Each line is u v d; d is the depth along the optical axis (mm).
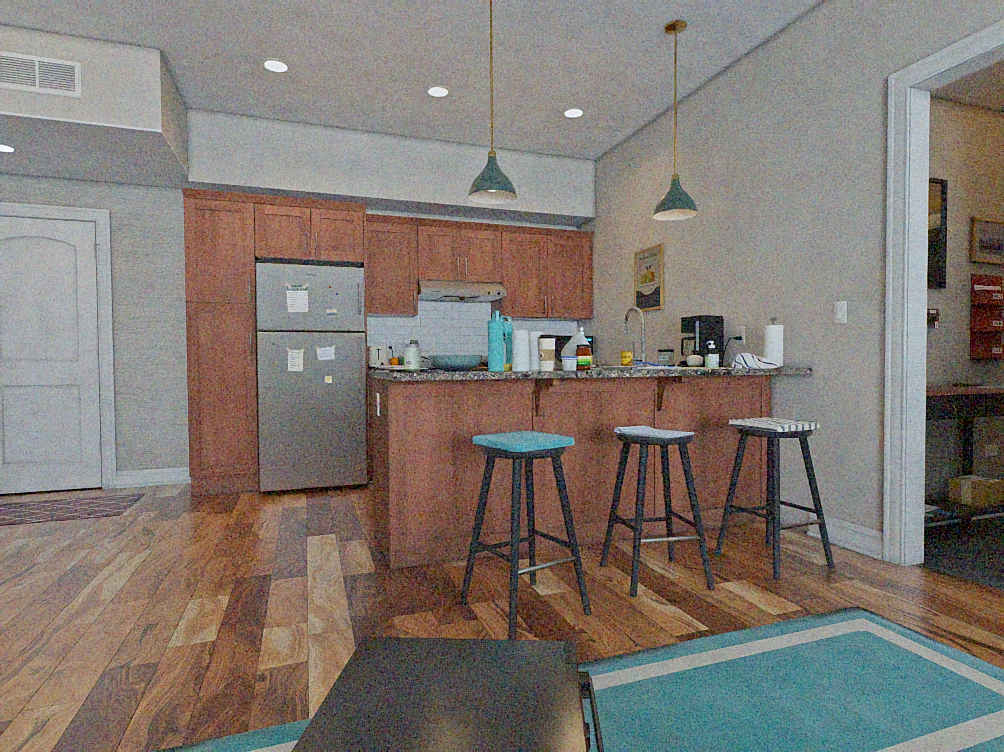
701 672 1718
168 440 4498
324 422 4159
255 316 4131
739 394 3265
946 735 1423
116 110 3317
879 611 2134
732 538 3023
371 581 2460
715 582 2423
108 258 4320
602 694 1607
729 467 3252
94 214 4287
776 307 3288
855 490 2833
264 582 2458
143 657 1835
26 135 3434
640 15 3079
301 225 4223
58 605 2238
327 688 1652
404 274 4780
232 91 3905
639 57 3503
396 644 1156
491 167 2787
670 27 3161
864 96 2757
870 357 2747
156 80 3382
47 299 4213
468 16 3077
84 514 3590
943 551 2797
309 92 3926
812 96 3036
